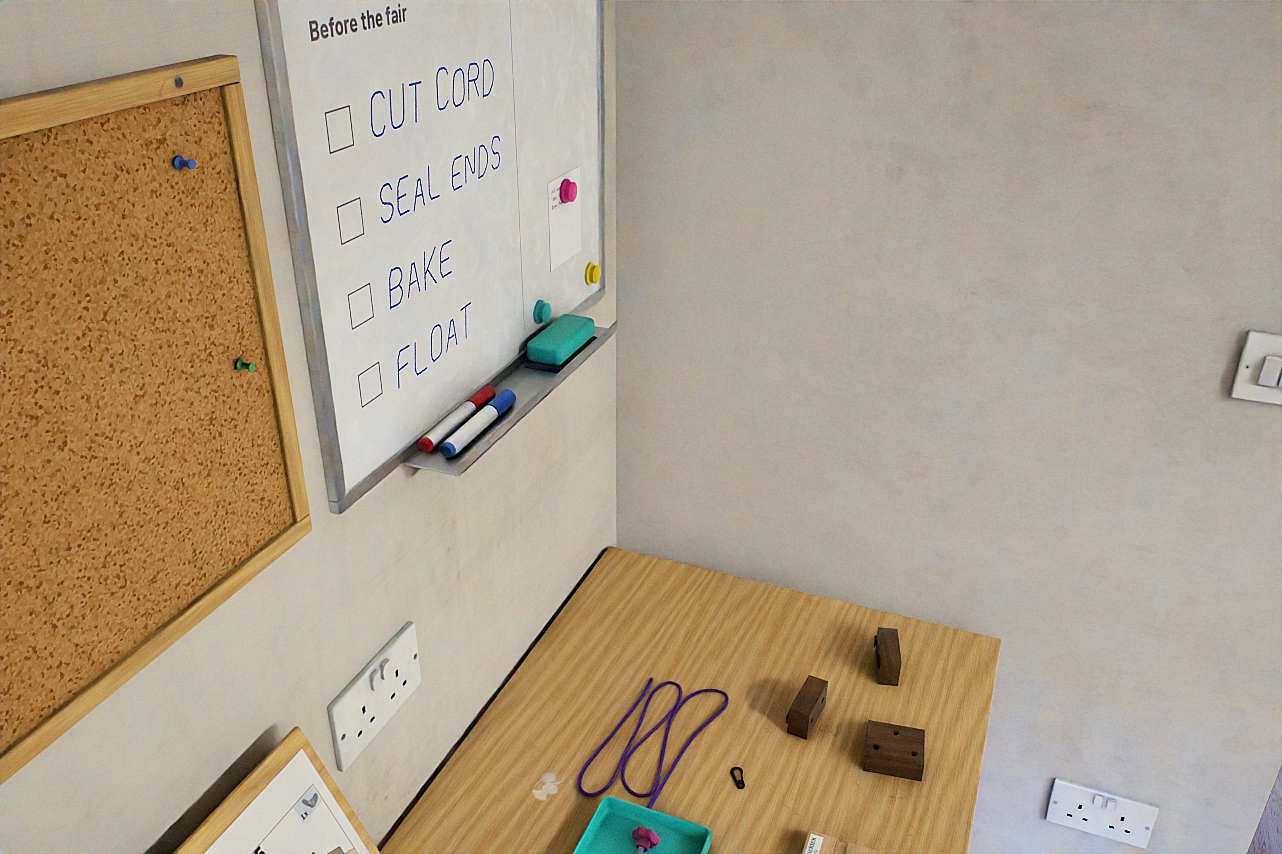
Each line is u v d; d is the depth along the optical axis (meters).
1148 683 1.496
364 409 0.991
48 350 0.655
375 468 1.026
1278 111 1.145
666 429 1.618
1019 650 1.552
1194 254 1.237
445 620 1.236
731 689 1.399
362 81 0.900
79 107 0.638
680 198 1.448
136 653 0.763
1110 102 1.202
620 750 1.302
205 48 0.743
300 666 0.983
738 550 1.665
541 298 1.301
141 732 0.806
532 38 1.162
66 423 0.677
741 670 1.433
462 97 1.051
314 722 1.021
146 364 0.730
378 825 1.175
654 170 1.444
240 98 0.760
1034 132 1.245
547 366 1.255
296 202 0.844
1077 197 1.258
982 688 1.405
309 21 0.826
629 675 1.422
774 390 1.520
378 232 0.961
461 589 1.260
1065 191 1.260
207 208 0.756
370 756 1.132
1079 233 1.274
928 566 1.549
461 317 1.128
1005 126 1.254
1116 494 1.396
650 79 1.392
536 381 1.235
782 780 1.261
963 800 1.236
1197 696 1.476
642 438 1.642
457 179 1.070
